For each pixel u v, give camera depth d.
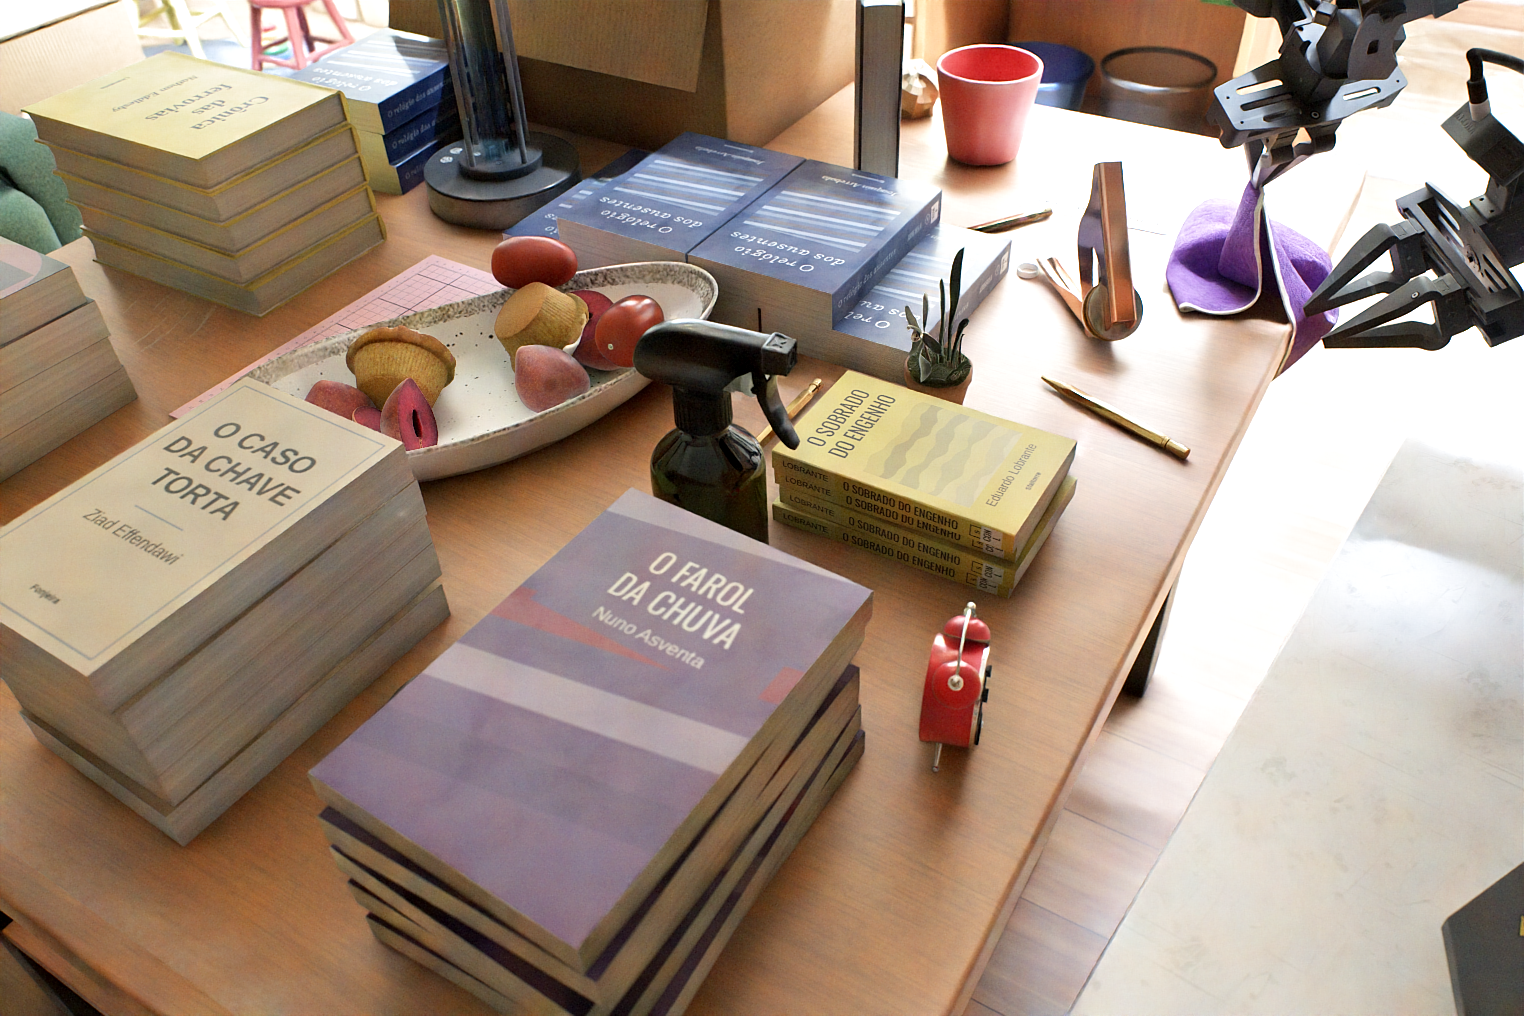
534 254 0.965
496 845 0.496
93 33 2.107
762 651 0.573
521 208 1.184
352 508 0.678
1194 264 1.072
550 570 0.620
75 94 1.094
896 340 0.959
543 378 0.907
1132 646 0.750
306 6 4.149
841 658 0.605
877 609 0.779
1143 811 1.564
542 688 0.560
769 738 0.552
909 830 0.651
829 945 0.601
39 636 0.586
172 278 1.123
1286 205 1.181
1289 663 0.722
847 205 1.067
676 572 0.616
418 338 0.902
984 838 0.646
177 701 0.612
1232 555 1.925
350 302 1.096
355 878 0.571
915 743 0.695
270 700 0.679
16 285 0.881
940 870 0.632
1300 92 0.915
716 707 0.548
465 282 1.112
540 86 1.352
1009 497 0.763
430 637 0.772
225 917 0.624
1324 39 0.880
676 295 1.017
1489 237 0.807
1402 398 2.230
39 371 0.906
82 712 0.617
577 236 1.068
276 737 0.689
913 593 0.789
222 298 1.098
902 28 1.051
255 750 0.679
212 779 0.658
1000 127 1.230
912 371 0.890
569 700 0.554
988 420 0.825
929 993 0.581
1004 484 0.773
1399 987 0.567
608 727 0.541
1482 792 0.648
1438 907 0.598
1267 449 2.128
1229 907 0.601
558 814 0.506
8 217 1.336
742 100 1.255
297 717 0.698
